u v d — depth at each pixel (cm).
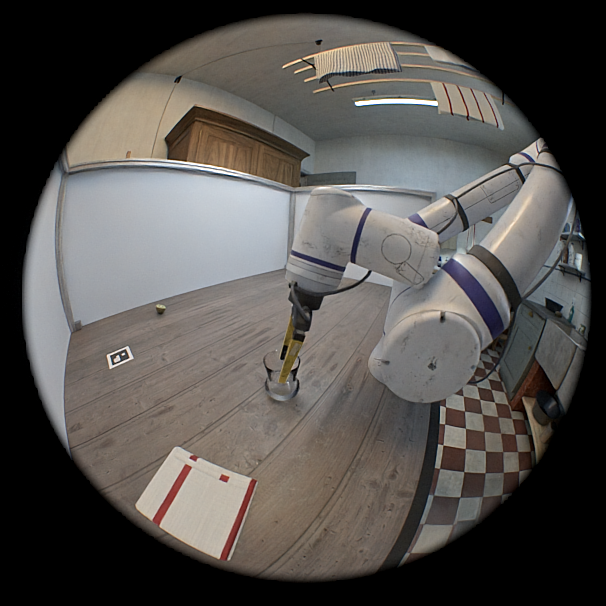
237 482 19.0
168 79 57.2
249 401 38.6
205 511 12.2
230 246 129.5
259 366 51.3
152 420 26.2
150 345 51.1
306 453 27.2
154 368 41.6
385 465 23.5
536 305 87.8
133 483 10.8
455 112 49.7
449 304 21.2
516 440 49.5
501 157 121.4
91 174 33.7
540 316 74.4
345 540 10.2
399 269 25.9
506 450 48.1
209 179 97.9
